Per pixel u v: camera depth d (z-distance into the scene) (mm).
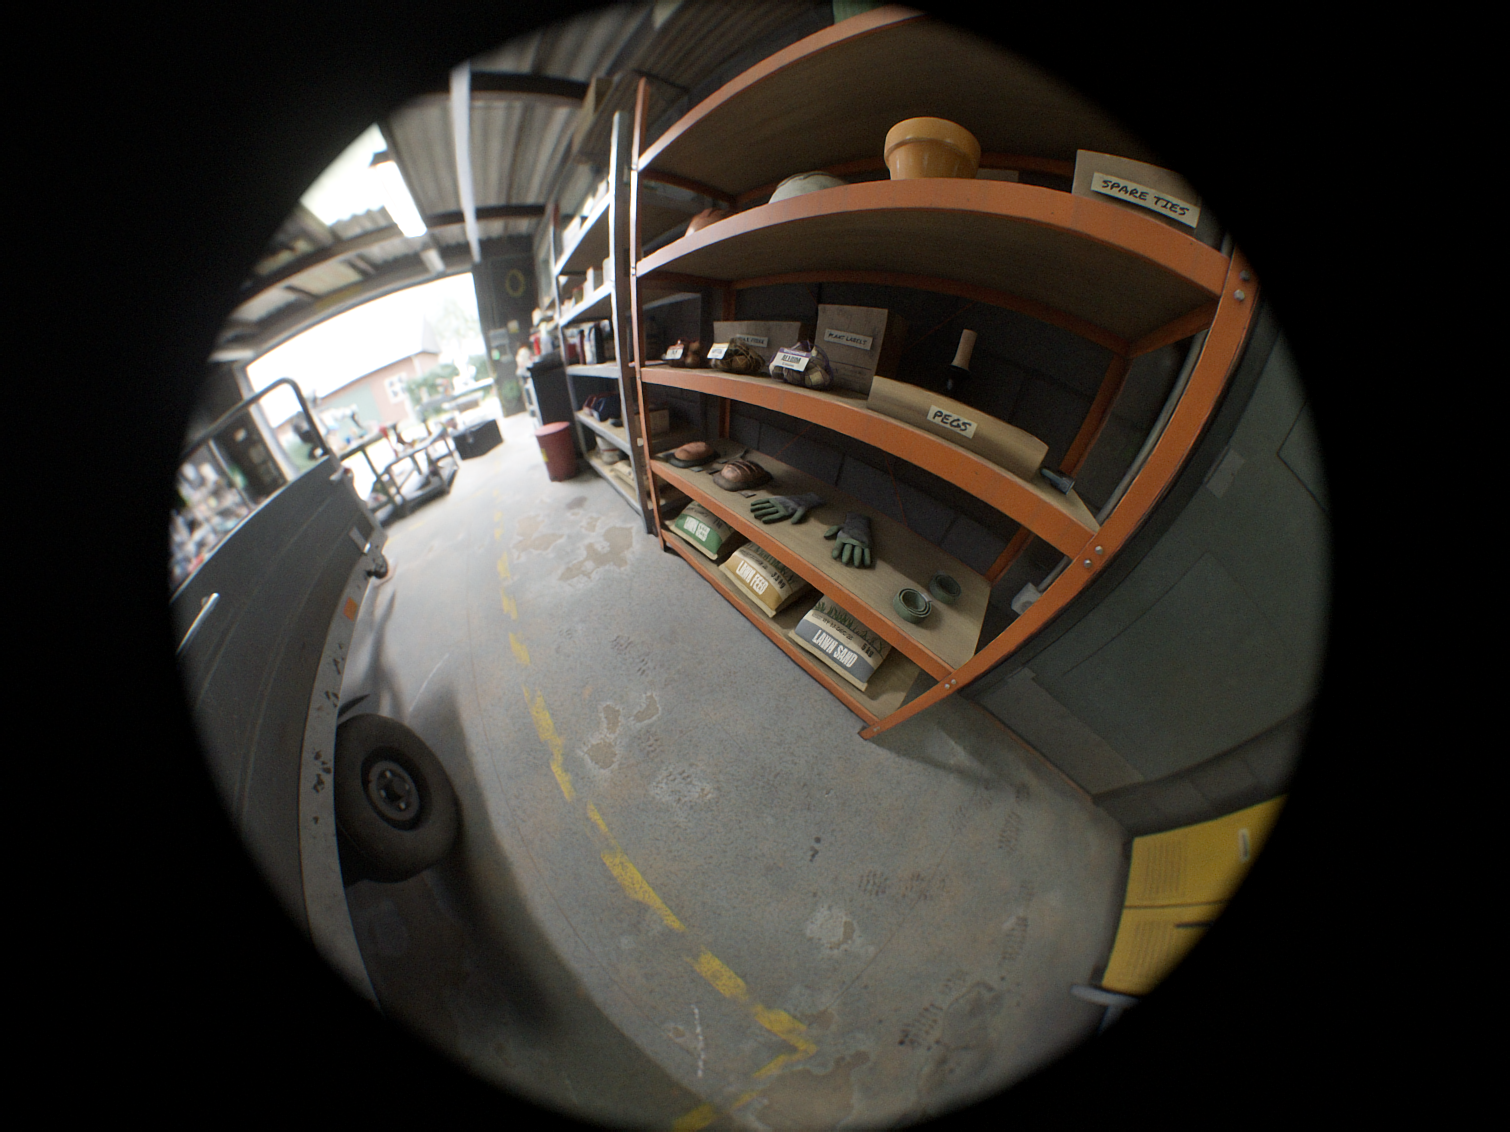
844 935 322
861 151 197
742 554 956
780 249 394
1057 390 317
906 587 536
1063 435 350
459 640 795
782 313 692
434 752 476
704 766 663
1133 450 233
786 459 1016
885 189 135
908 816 554
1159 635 254
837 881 437
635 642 934
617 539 1336
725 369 577
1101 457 299
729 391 516
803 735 749
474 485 1764
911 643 470
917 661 474
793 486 864
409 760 339
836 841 520
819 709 812
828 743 732
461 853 303
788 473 935
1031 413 386
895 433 330
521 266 2202
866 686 737
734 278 659
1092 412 269
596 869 408
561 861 398
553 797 519
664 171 304
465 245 1328
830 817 571
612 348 1383
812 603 956
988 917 269
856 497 871
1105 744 393
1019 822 463
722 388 525
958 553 682
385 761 262
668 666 883
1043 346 293
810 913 376
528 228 1704
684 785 618
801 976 243
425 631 775
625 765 633
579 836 461
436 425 2203
